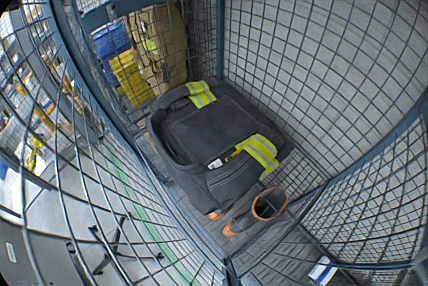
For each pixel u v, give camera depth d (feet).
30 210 3.033
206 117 1.780
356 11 0.598
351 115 1.235
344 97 1.206
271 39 1.480
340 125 1.412
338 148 1.579
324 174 1.829
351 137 1.352
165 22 1.518
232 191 1.363
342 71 1.074
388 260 1.109
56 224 3.133
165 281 2.883
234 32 1.745
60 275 1.402
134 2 0.932
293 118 1.962
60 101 2.756
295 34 1.221
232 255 2.996
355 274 2.107
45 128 5.343
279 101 1.994
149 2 1.028
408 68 0.485
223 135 1.660
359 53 0.829
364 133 1.185
